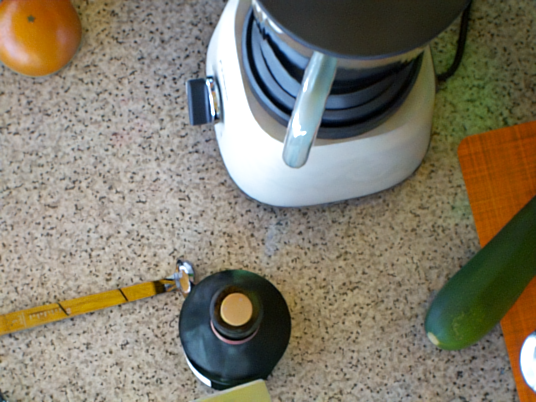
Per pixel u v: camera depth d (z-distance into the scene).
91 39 1.103
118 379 1.082
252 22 0.955
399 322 1.086
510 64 1.102
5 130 1.097
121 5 1.105
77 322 1.086
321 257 1.090
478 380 1.083
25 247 1.090
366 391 1.082
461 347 1.045
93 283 1.088
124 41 1.103
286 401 1.081
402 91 0.955
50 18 1.070
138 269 1.089
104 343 1.084
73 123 1.098
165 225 1.092
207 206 1.093
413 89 0.956
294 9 0.734
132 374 1.083
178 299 1.087
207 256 1.090
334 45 0.734
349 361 1.084
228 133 1.023
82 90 1.100
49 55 1.079
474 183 1.093
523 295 1.086
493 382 1.083
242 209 1.093
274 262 1.090
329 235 1.091
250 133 0.969
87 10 1.104
